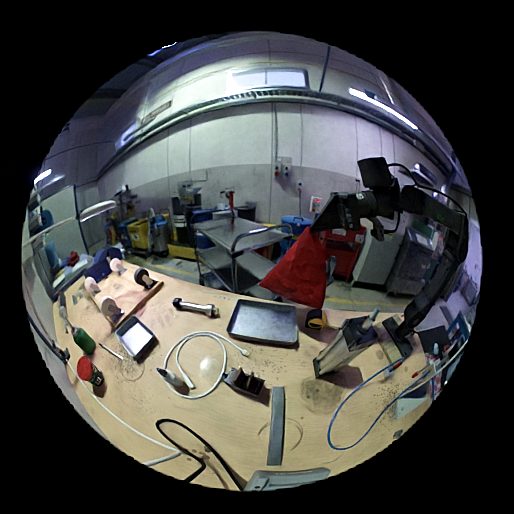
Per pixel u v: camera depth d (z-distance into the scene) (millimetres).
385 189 175
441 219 87
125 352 251
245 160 2104
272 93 1177
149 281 499
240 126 1765
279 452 77
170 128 1913
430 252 906
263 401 209
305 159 1842
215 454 70
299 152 1806
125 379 178
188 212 2199
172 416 142
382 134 1001
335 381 226
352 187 1813
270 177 2163
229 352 325
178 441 82
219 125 1805
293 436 118
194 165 2334
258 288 1519
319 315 356
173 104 1516
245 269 1251
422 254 1000
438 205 83
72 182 1729
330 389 210
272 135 1754
